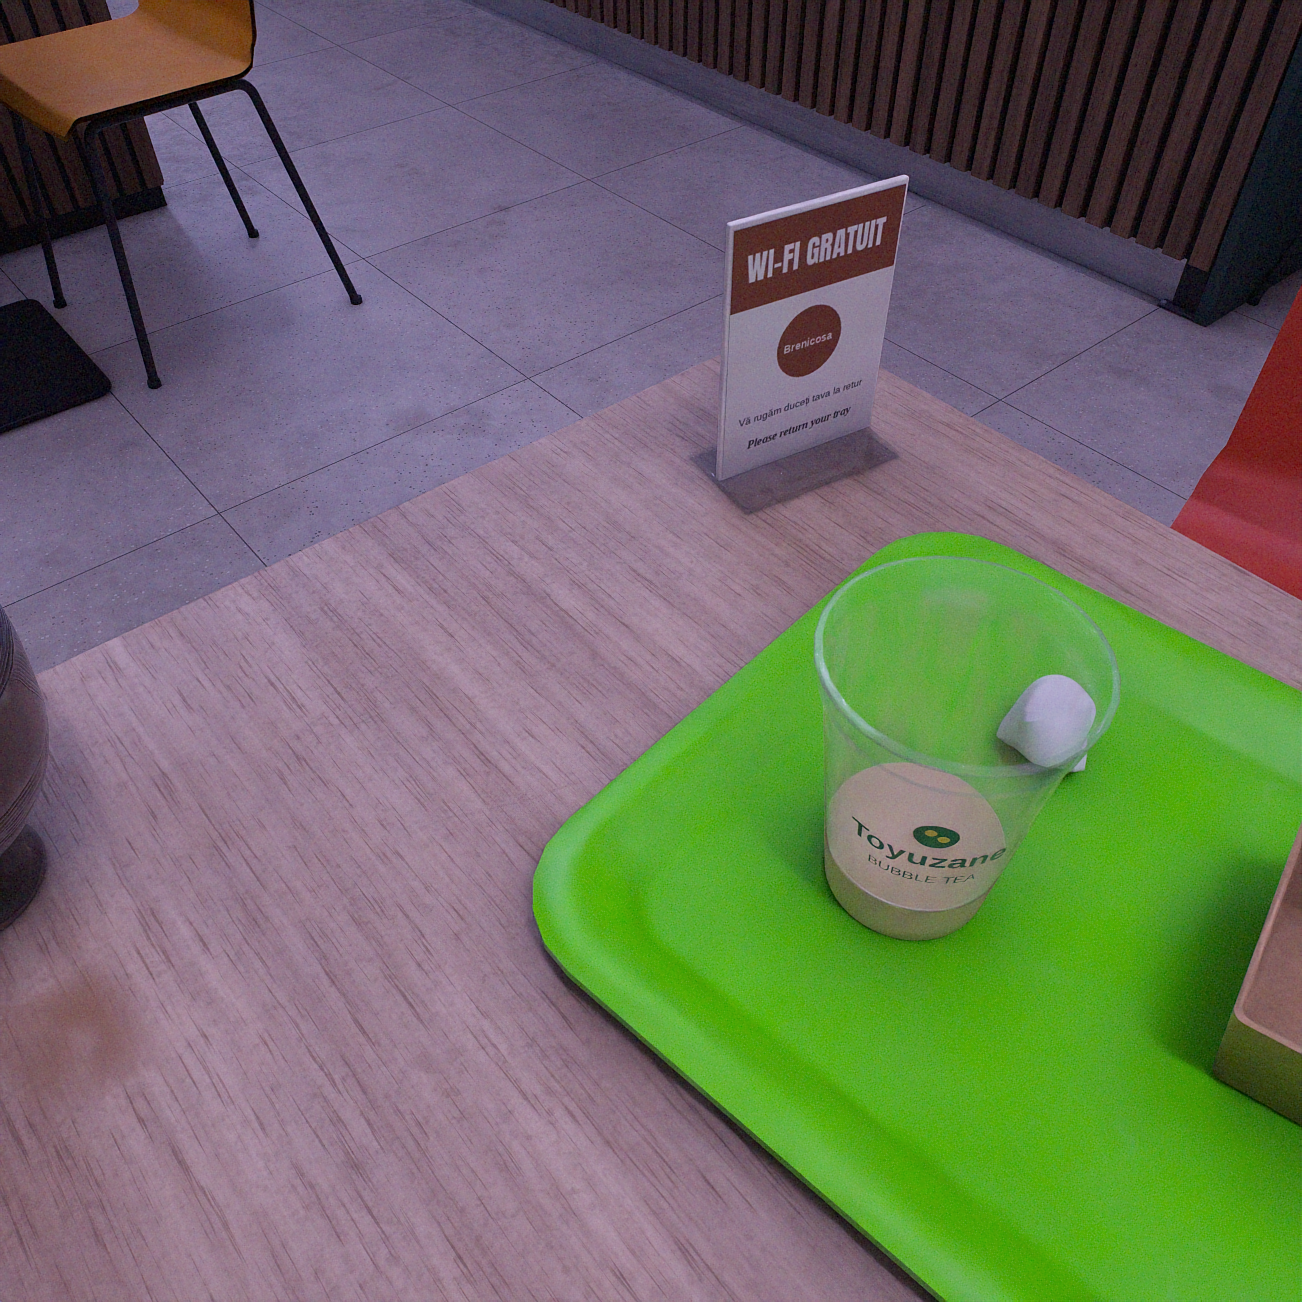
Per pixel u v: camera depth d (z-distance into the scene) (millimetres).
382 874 445
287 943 424
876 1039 393
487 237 2419
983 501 608
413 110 2916
